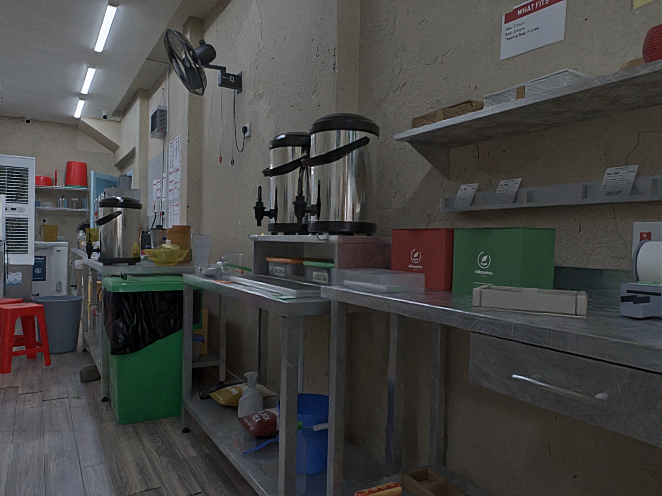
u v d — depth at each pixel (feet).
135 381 8.132
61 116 23.714
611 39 3.867
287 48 8.933
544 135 4.373
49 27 13.548
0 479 6.213
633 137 3.719
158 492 5.989
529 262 3.664
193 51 10.445
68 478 6.281
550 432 4.307
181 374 8.536
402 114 6.093
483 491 4.777
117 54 15.442
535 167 4.450
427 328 5.667
